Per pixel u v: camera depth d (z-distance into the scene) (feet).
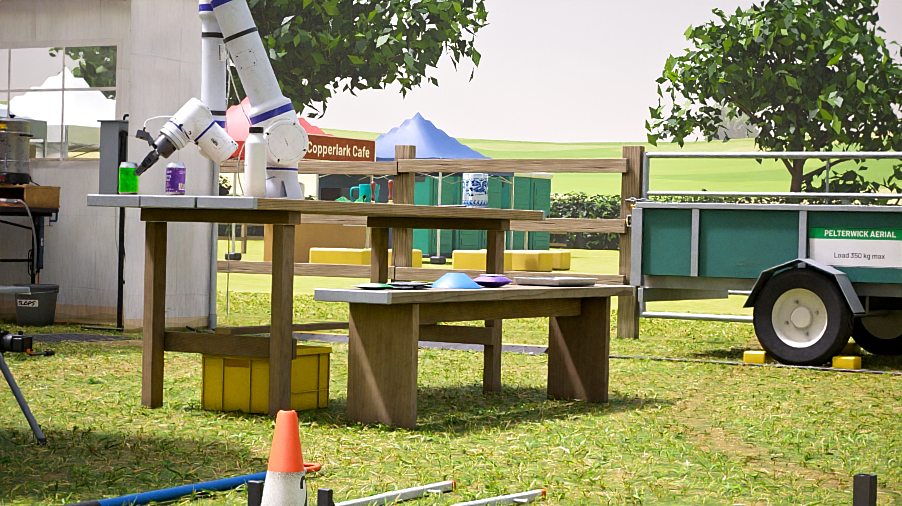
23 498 14.841
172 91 38.049
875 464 18.191
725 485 16.300
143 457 17.498
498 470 17.343
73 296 41.107
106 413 21.395
